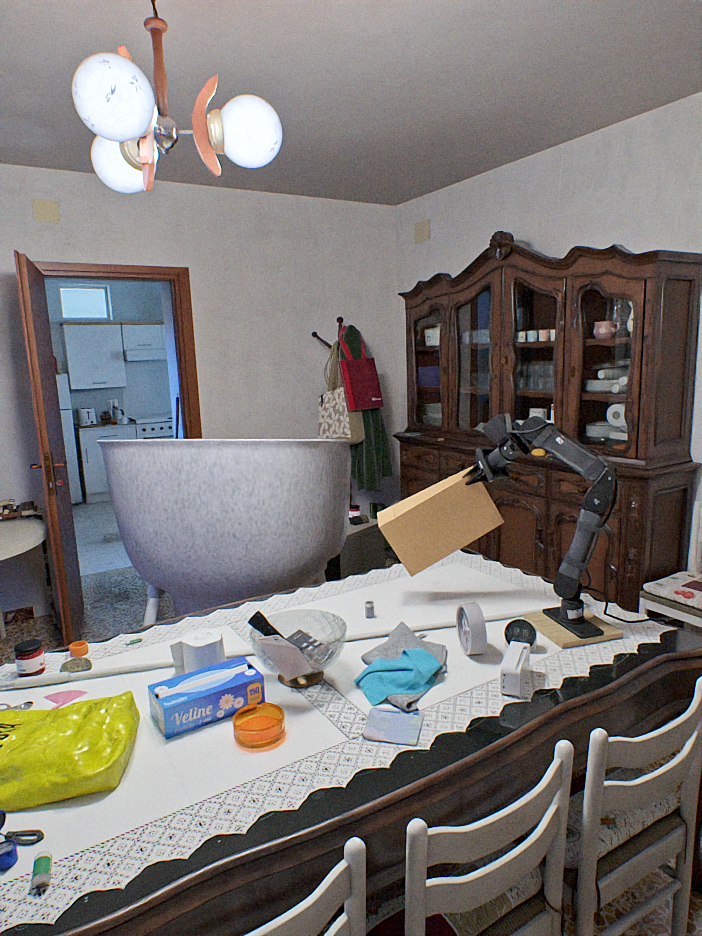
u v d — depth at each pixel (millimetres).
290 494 2440
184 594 2639
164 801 1134
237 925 988
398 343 5094
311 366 4726
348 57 2401
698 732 1452
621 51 2429
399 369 5128
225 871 992
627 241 3254
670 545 3088
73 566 3678
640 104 2979
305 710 1408
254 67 2458
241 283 4353
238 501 2373
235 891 997
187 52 2319
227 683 1399
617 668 1545
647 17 2181
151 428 7226
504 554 3698
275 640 1400
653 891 1838
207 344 4291
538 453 3365
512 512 3598
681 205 2992
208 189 4146
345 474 2955
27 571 3908
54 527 3195
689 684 1600
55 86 2567
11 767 1157
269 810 1102
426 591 2075
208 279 4231
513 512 3591
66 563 3348
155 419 7244
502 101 2885
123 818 1096
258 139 1503
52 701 1479
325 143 3380
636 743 1280
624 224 3257
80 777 1134
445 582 2149
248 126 1485
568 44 2358
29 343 3019
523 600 1974
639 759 1291
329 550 2791
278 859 1021
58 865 1000
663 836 1479
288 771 1205
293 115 2967
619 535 2982
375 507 5042
